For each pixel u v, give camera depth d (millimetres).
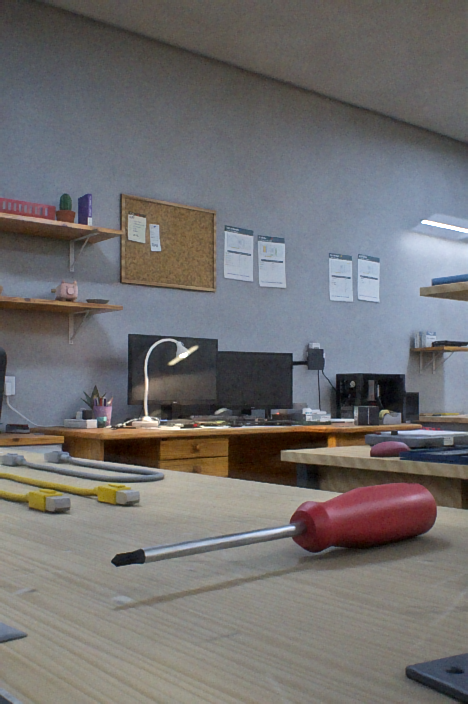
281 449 4431
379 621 267
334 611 279
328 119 4983
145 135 4118
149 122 4136
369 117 5229
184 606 285
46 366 3725
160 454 3300
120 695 201
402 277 5384
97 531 440
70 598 296
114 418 3944
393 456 1931
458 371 5744
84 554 377
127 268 4011
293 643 243
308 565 353
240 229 4486
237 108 4517
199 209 4303
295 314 4745
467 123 5474
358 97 4991
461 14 3897
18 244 3658
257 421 3685
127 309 4013
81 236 3728
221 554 377
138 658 229
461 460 1734
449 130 5620
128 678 213
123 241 3995
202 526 456
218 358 4162
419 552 382
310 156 4871
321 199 4919
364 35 4126
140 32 4090
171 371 3881
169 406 3945
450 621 266
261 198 4607
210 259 4346
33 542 408
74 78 3870
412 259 5458
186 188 4271
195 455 3412
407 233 5434
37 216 3434
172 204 4192
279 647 239
